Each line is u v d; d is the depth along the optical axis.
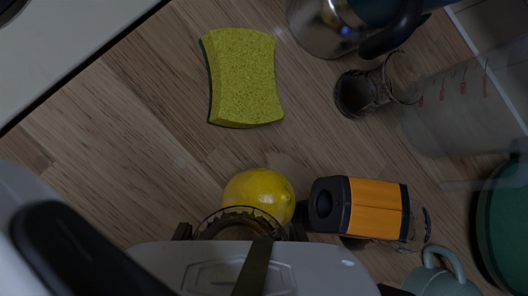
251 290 0.139
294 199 0.392
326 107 0.517
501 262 0.619
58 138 0.372
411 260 0.552
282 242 0.202
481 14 0.623
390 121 0.565
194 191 0.425
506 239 0.642
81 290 0.061
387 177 0.550
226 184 0.416
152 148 0.410
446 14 0.648
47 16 0.377
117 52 0.405
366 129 0.543
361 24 0.453
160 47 0.426
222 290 0.155
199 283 0.160
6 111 0.353
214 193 0.435
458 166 0.618
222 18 0.464
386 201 0.342
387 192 0.345
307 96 0.505
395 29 0.376
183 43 0.438
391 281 0.532
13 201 0.065
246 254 0.185
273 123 0.478
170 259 0.179
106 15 0.402
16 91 0.358
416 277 0.536
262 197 0.376
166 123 0.420
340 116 0.526
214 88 0.434
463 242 0.604
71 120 0.379
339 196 0.325
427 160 0.589
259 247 0.188
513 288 0.573
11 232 0.060
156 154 0.411
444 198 0.596
